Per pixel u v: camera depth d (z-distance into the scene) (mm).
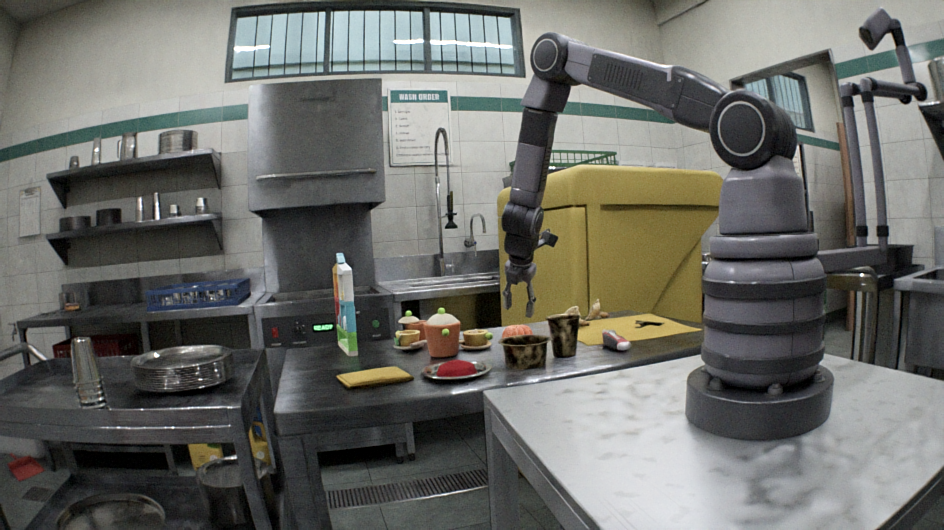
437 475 2278
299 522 703
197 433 658
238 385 900
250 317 2181
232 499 896
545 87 780
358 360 1023
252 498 684
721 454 457
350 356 1063
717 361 529
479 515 1878
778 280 472
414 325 1174
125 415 616
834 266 517
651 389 707
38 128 2207
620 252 1688
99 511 816
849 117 571
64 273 2352
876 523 251
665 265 1739
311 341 2234
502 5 3248
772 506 334
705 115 556
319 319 2244
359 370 939
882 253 547
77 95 2315
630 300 1706
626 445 521
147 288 2554
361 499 2028
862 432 412
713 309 542
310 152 2207
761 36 2676
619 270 1690
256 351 1104
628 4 3591
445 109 3132
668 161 3718
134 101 2482
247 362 1101
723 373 525
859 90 575
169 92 2565
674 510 368
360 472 2314
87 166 2153
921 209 1752
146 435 627
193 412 657
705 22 3154
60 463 1891
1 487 1372
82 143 2359
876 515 261
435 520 1849
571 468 481
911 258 1744
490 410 743
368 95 2281
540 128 814
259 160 2131
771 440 461
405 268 3077
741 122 504
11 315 2176
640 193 1683
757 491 365
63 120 2286
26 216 2193
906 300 1886
